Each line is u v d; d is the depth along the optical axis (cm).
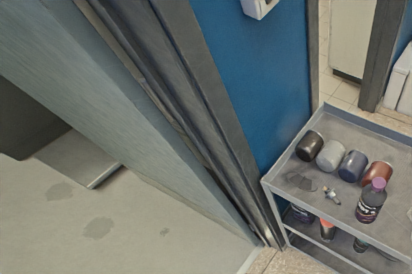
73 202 168.7
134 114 61.0
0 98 162.5
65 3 42.6
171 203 167.5
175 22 39.4
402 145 86.7
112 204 167.8
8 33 60.7
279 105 74.8
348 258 102.9
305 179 81.0
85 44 45.9
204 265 149.4
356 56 193.7
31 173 178.1
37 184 174.5
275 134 80.2
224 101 53.8
